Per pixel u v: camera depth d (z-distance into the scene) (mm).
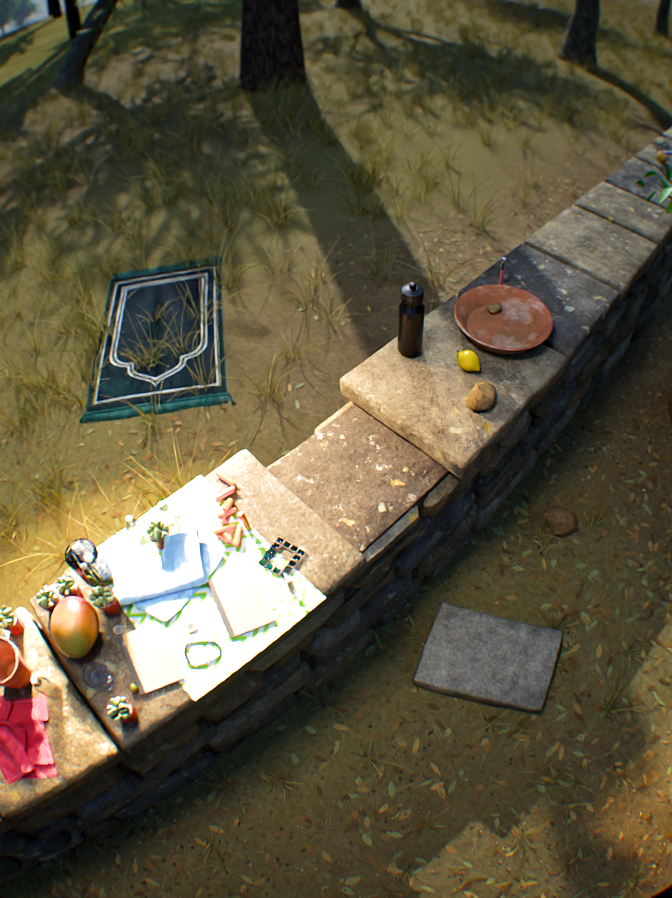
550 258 2022
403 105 5237
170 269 3386
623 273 1939
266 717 1467
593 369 2083
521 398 1533
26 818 850
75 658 991
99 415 2543
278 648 1166
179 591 1166
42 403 2504
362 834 1215
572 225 2194
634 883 884
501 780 1305
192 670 1027
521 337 1699
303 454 1538
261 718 1405
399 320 1608
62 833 1026
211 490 1372
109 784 999
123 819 1227
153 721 936
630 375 2521
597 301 1825
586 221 2218
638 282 2227
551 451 2250
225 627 1096
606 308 1802
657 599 1689
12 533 2059
